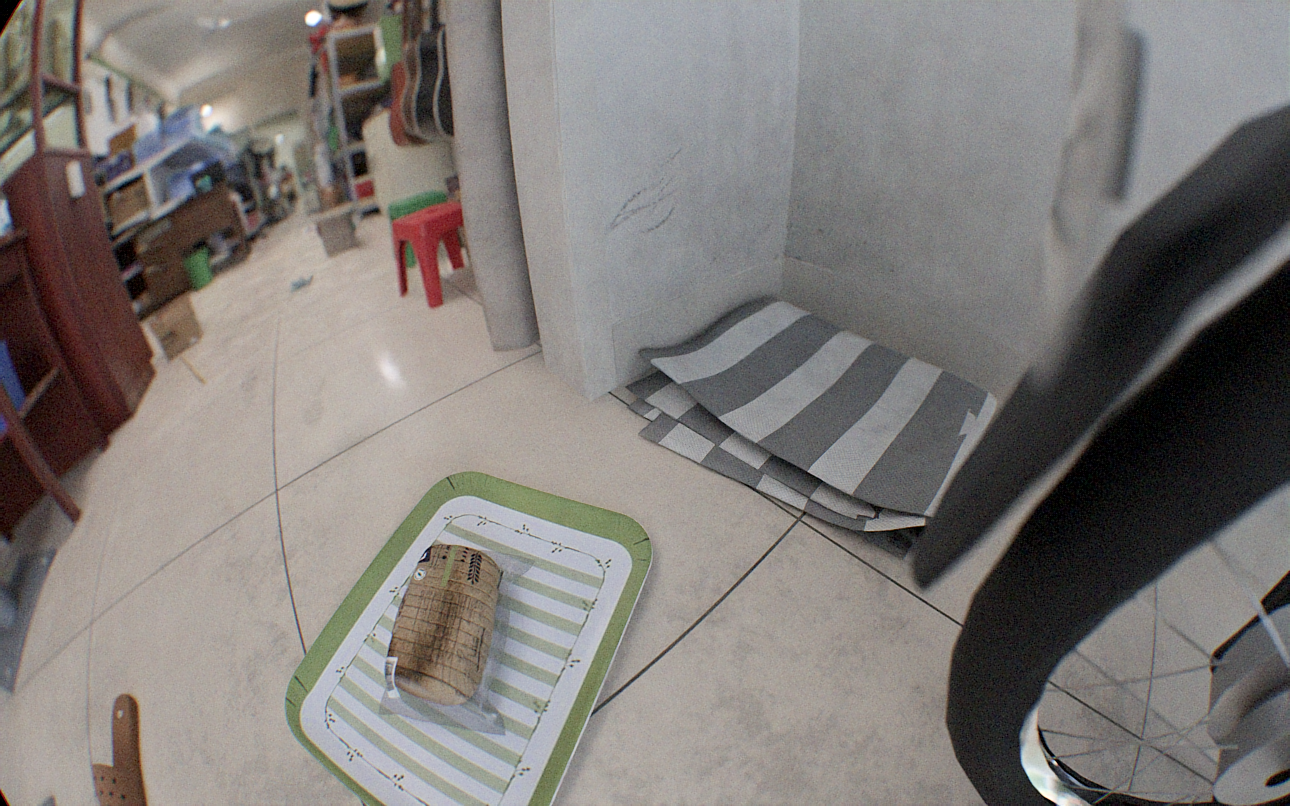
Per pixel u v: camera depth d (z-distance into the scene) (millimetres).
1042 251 133
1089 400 84
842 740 309
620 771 299
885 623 402
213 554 419
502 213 679
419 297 1137
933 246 687
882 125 636
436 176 2096
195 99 3313
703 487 571
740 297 900
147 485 501
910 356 830
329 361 870
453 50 481
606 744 319
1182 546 70
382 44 1695
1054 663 137
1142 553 85
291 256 2014
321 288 1346
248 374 853
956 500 155
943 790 246
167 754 158
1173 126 224
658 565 478
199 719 222
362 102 2576
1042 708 279
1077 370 92
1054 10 275
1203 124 171
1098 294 98
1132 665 268
